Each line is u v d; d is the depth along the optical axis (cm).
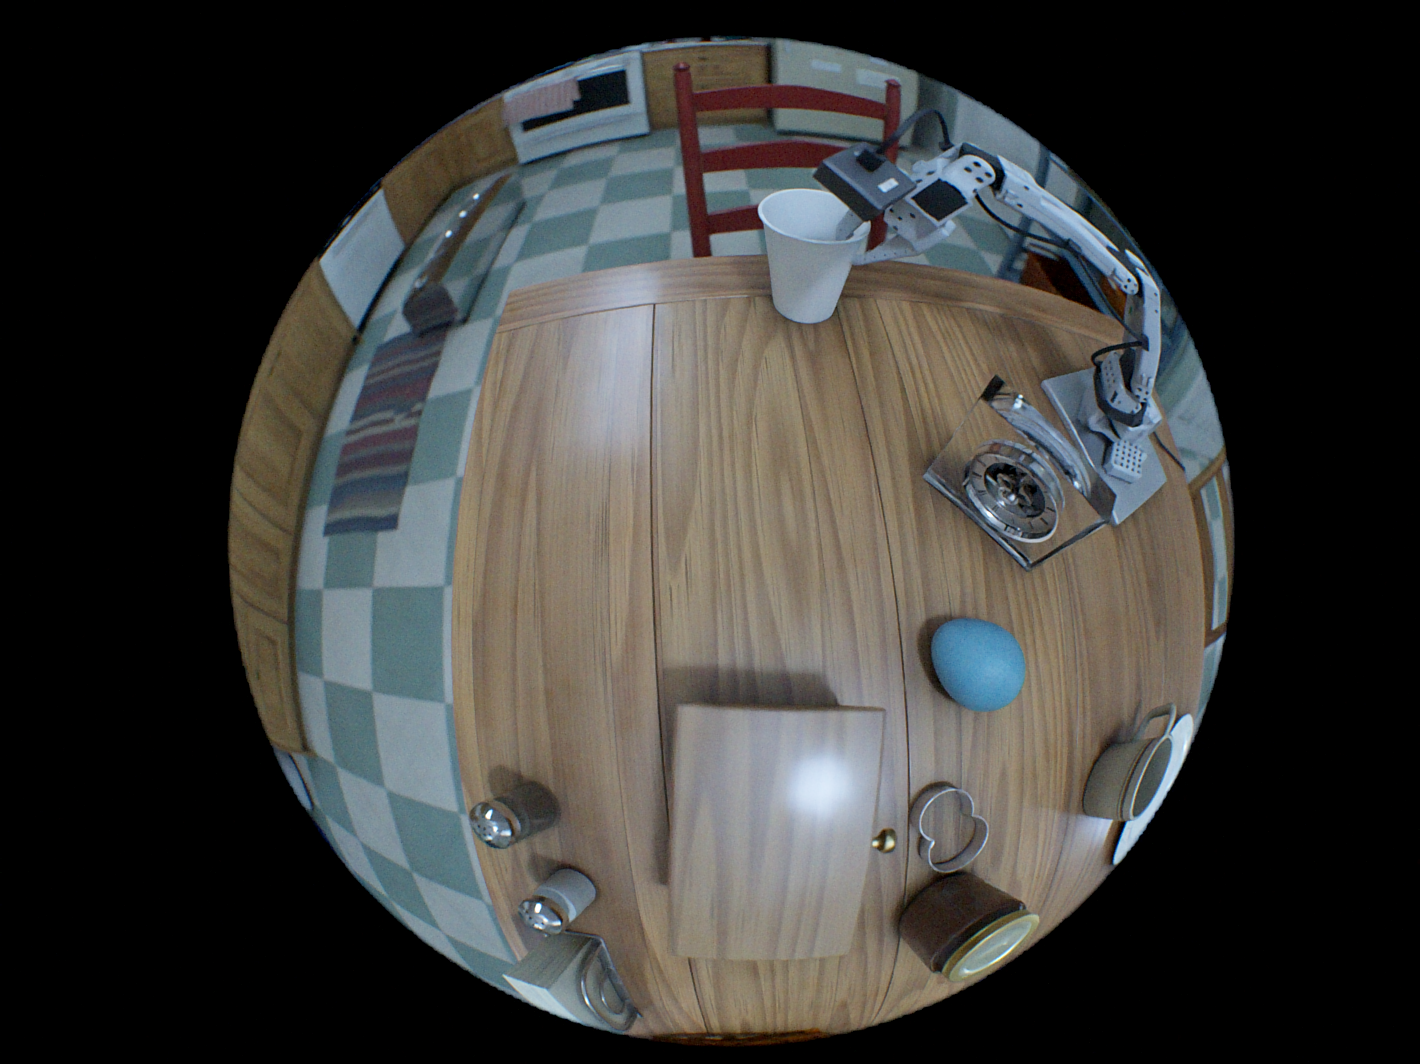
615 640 33.8
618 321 42.3
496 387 40.6
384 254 134.8
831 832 20.2
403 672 105.1
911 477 37.1
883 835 21.3
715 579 35.0
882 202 19.3
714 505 36.6
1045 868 26.0
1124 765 23.5
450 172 161.3
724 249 144.5
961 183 19.4
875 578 34.8
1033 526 30.9
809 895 19.1
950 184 19.8
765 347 40.9
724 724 22.0
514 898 27.1
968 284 44.2
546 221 156.8
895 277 44.0
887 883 27.7
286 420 95.4
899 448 37.8
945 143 20.0
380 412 130.0
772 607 34.4
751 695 32.6
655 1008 22.9
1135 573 34.1
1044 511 28.4
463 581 35.2
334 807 87.3
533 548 35.9
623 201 157.8
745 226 72.0
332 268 92.5
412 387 131.7
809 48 93.3
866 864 19.5
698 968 25.3
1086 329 43.5
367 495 120.5
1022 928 14.5
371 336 144.6
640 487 37.2
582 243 149.2
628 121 165.7
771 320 41.9
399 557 114.7
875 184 19.1
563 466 37.9
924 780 30.3
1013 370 40.5
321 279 87.2
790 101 45.6
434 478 121.5
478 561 35.7
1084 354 42.0
